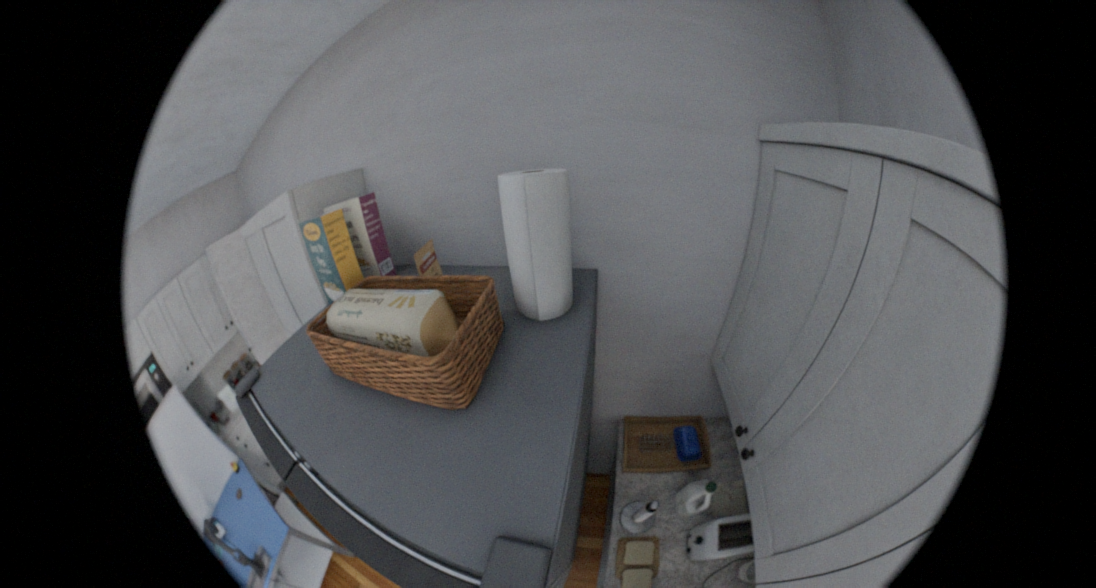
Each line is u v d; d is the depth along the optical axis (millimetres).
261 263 638
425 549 150
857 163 179
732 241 619
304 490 137
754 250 568
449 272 722
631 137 543
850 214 220
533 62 475
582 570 894
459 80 512
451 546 148
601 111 522
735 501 623
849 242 230
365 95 534
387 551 120
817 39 220
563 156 595
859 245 207
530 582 115
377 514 157
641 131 530
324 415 261
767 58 334
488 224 723
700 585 347
